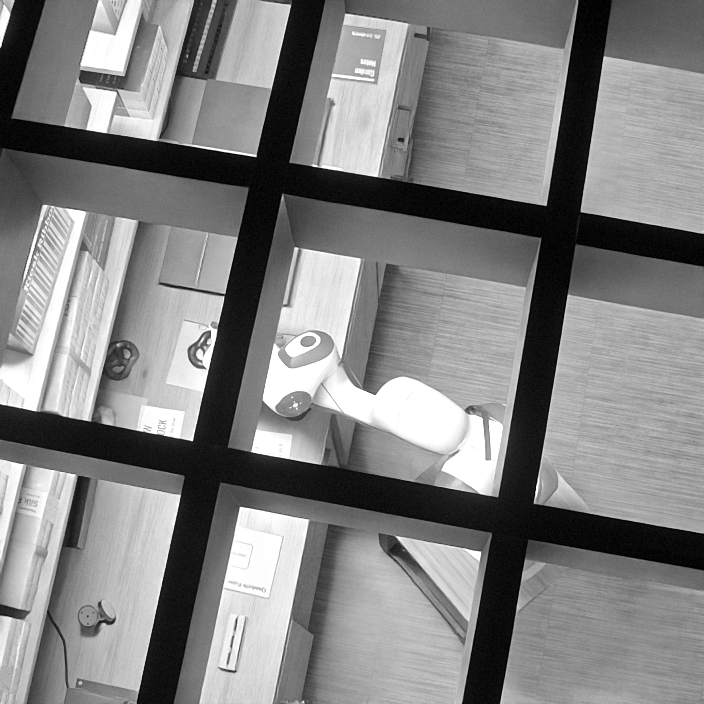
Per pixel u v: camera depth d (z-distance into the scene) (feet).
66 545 9.994
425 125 13.960
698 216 13.633
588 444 13.098
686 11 1.391
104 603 9.840
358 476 1.282
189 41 11.012
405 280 13.558
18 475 7.325
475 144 13.892
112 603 9.935
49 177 1.404
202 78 10.911
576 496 10.603
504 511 1.322
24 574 8.010
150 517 10.084
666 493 12.957
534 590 10.434
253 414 1.388
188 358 10.325
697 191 13.699
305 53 1.525
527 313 1.310
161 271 10.397
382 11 1.523
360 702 12.566
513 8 1.459
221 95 10.750
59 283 7.586
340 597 12.812
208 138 10.662
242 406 1.305
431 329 13.427
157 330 10.437
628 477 13.007
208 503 1.410
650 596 12.722
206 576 1.266
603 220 1.319
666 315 13.390
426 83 14.076
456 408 8.356
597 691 12.521
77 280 8.140
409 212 1.403
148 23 8.712
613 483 12.998
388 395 8.475
